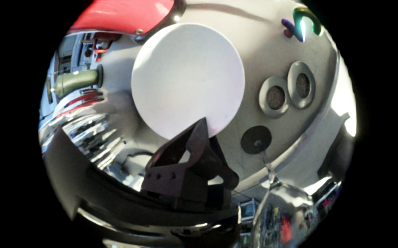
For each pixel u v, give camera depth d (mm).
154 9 50
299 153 86
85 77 116
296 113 98
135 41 106
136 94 94
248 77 105
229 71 79
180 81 121
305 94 80
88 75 125
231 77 80
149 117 106
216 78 102
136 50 124
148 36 97
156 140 196
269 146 133
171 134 105
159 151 65
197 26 51
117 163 328
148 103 110
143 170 255
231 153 159
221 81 98
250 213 1208
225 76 89
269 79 88
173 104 129
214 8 68
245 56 95
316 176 80
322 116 55
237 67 63
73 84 81
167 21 82
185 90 125
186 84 122
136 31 74
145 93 105
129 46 122
